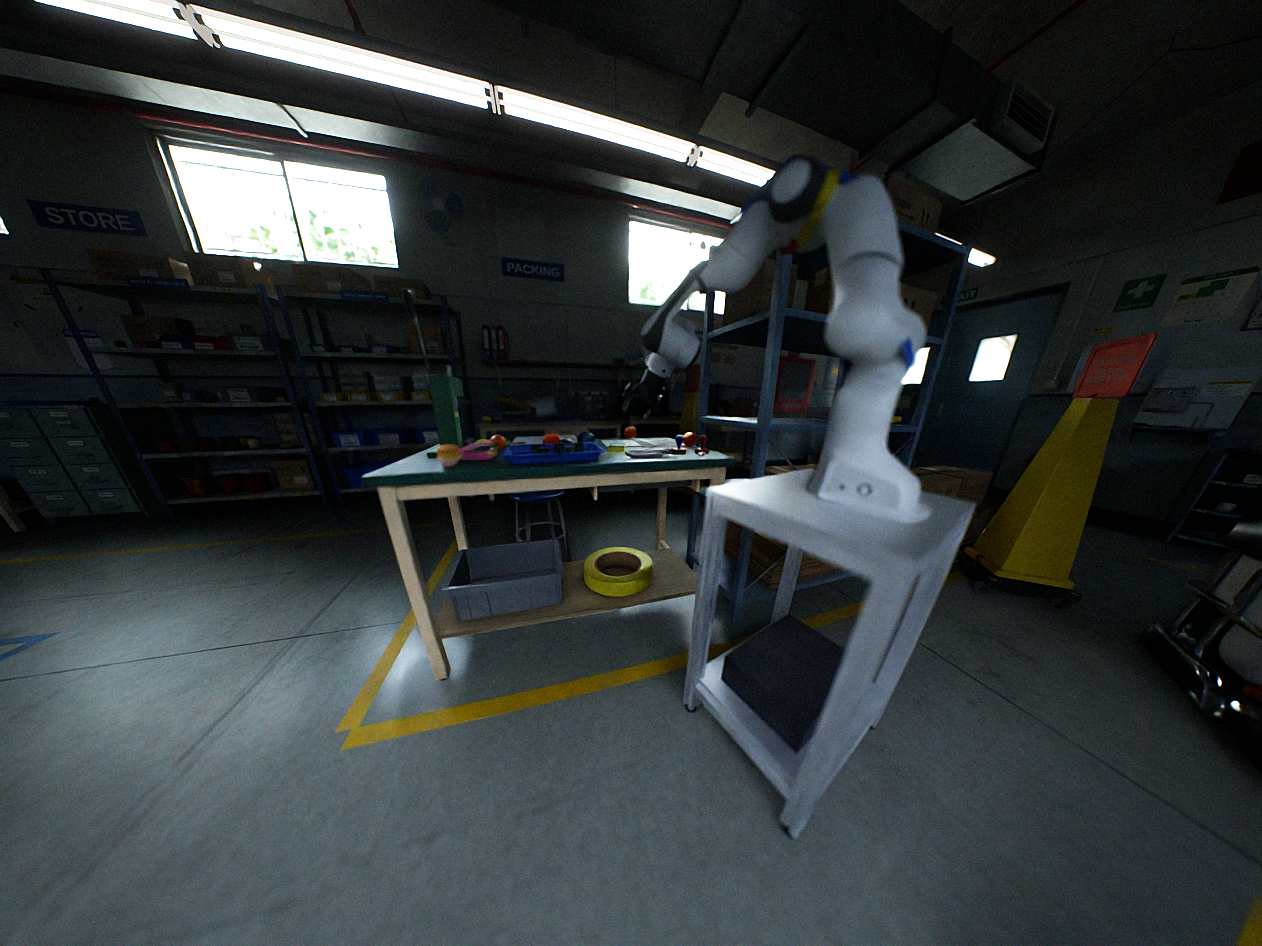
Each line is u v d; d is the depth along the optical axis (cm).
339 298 211.3
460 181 242.7
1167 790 63.9
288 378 216.1
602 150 258.7
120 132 177.8
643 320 328.2
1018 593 138.7
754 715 72.6
